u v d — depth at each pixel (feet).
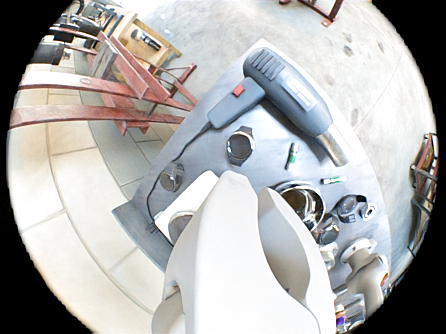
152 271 0.978
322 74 2.693
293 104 0.540
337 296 0.704
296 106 0.536
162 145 2.708
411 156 1.758
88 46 2.045
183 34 3.559
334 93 2.702
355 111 2.574
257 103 0.715
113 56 0.942
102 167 1.325
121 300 0.536
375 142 2.470
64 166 0.869
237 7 2.819
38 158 0.567
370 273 0.348
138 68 1.248
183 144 0.977
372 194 0.608
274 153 0.800
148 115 1.375
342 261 0.710
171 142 1.007
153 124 2.974
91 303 0.303
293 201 0.795
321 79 2.740
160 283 0.928
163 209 1.190
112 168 1.448
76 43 1.916
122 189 1.399
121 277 0.715
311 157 0.733
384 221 0.566
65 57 0.527
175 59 3.845
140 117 1.258
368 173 0.606
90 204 0.947
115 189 1.310
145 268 0.954
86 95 1.658
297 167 0.772
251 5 2.673
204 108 0.876
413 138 1.604
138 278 0.823
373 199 0.607
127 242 1.018
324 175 0.723
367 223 0.639
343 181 0.651
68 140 1.041
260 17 2.746
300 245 0.168
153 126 2.917
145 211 1.299
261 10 2.651
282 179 0.814
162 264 1.066
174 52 3.449
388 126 2.160
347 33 1.937
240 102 0.670
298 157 0.759
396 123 1.974
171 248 1.286
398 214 2.180
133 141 2.094
